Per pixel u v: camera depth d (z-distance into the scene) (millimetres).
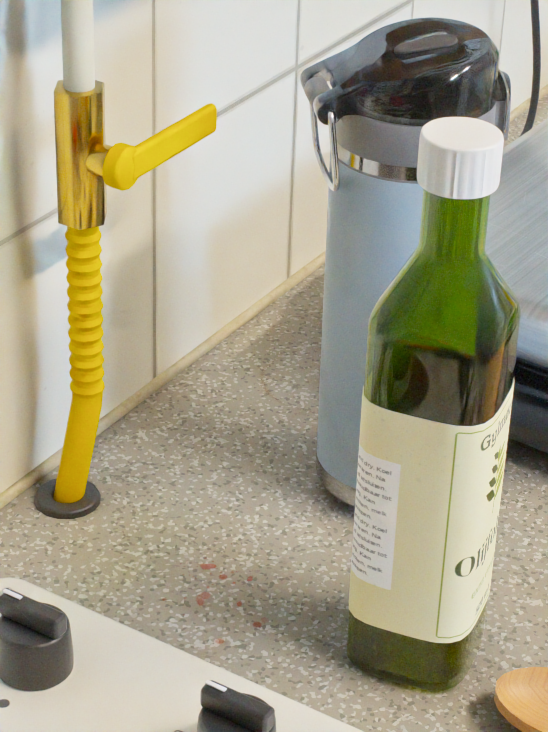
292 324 1146
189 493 988
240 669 867
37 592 899
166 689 841
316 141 912
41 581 919
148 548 945
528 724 825
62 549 942
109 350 1026
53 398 991
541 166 1131
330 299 925
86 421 951
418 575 822
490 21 1345
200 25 1005
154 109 991
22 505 974
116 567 931
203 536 955
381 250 886
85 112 858
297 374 1096
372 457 802
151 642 869
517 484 1005
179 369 1092
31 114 897
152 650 864
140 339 1052
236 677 850
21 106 888
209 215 1077
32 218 924
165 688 842
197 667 855
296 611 905
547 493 998
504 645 888
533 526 972
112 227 990
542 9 1425
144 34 960
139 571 928
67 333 984
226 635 888
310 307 1166
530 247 1038
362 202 879
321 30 1126
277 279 1177
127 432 1037
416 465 793
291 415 1057
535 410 1001
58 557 936
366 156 866
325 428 964
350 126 868
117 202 987
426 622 834
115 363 1036
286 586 922
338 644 885
